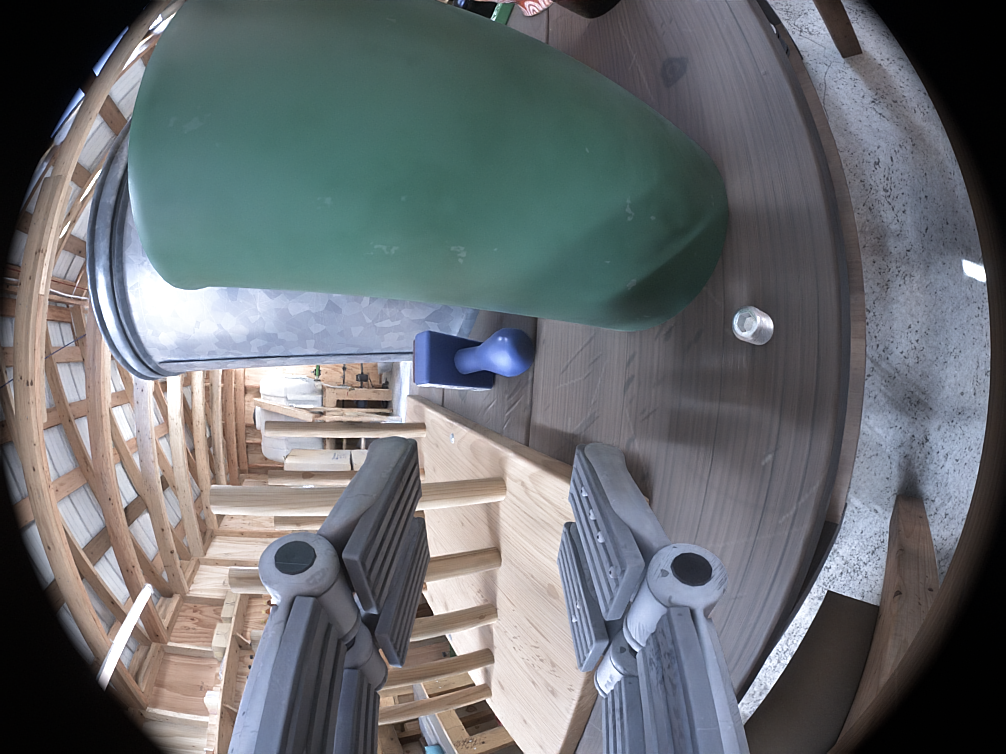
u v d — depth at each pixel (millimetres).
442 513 311
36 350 450
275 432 284
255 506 134
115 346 148
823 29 319
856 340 380
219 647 1143
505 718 190
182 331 180
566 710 133
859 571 381
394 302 256
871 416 427
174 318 170
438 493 185
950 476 248
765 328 86
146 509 1840
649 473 136
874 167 361
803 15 345
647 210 85
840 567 424
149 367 189
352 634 52
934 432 295
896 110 259
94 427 926
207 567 2090
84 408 1361
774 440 90
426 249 75
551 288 99
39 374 473
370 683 57
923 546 181
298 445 4000
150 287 146
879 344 416
